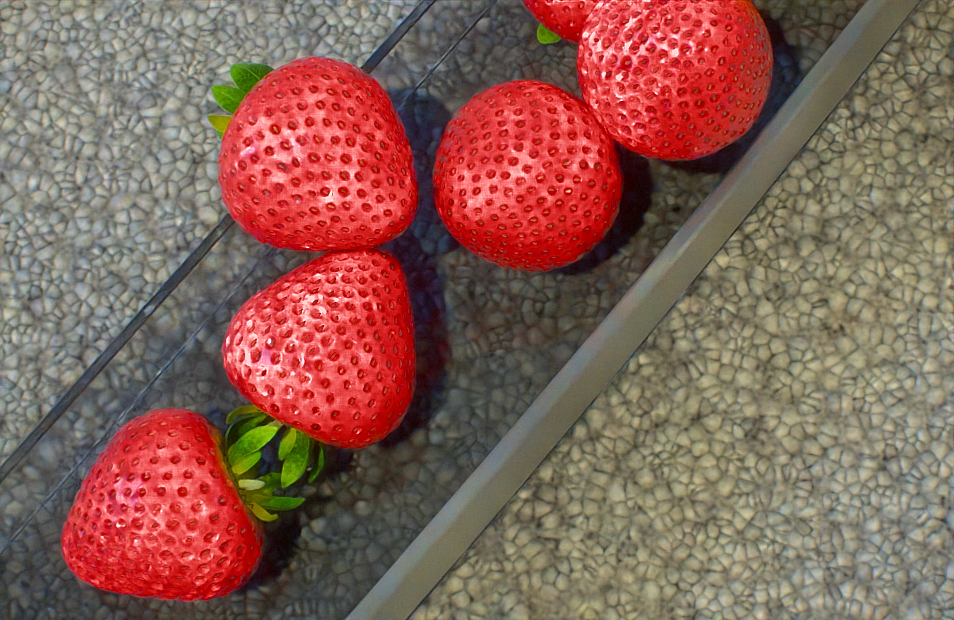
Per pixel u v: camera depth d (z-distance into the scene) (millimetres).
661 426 570
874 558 559
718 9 522
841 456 567
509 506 566
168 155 595
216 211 590
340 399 529
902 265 581
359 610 523
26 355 580
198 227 589
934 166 588
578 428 571
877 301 578
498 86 551
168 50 603
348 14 605
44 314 583
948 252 581
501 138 536
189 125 597
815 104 566
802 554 560
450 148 542
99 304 584
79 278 586
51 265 587
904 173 588
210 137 596
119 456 527
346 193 519
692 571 560
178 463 521
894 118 592
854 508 563
